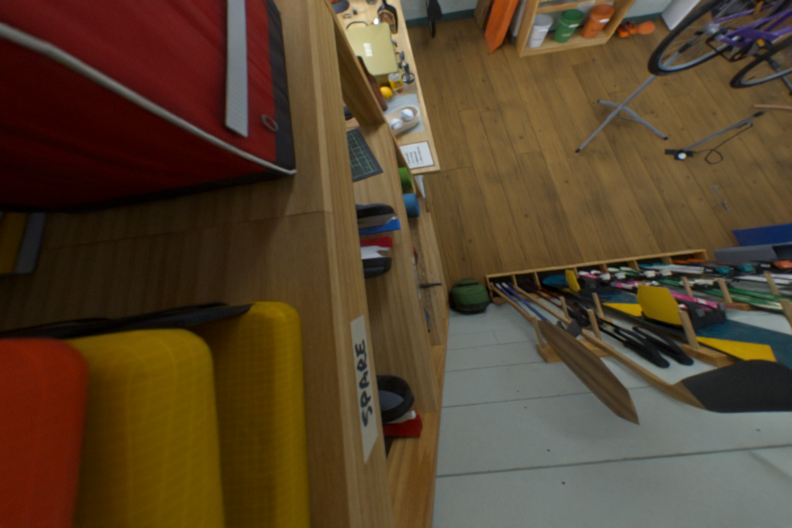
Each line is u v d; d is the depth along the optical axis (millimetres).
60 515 70
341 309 202
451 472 388
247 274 202
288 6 288
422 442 409
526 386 608
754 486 311
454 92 2364
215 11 164
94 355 92
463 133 2231
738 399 357
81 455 84
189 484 95
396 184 630
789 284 973
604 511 304
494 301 1651
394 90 1274
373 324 541
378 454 211
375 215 534
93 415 86
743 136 2015
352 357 205
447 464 404
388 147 662
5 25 76
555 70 2342
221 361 159
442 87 2391
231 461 143
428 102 2355
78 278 213
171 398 96
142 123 117
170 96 119
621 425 441
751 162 1952
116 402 87
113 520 81
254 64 191
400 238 590
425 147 1194
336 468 161
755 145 1986
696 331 715
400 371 511
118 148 130
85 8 94
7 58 82
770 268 1216
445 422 510
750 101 2096
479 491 350
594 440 415
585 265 1727
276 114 204
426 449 393
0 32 74
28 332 165
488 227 1973
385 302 551
